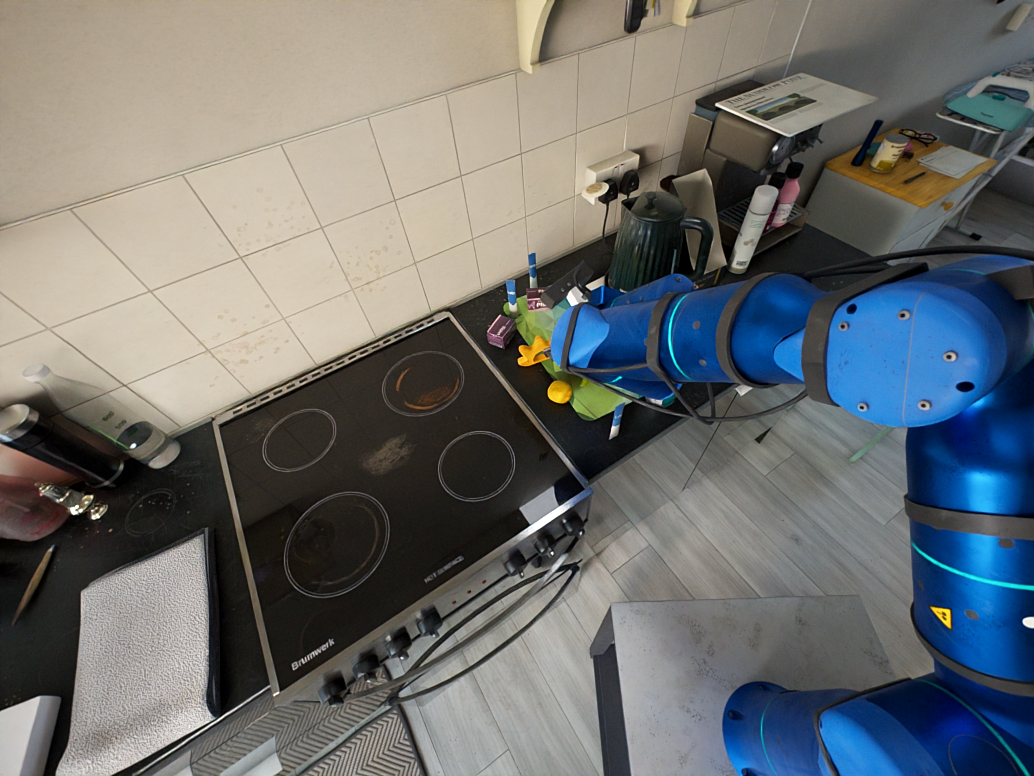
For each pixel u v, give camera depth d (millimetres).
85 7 525
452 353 1033
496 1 755
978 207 2752
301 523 800
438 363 1016
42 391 763
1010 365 273
